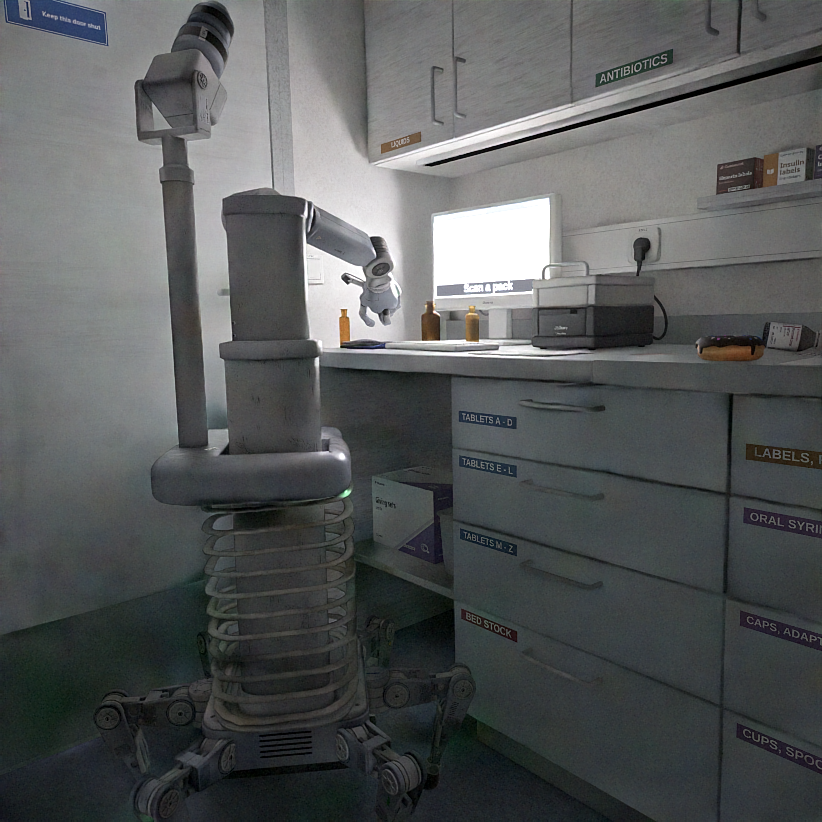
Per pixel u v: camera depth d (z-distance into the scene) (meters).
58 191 1.550
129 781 1.551
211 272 1.788
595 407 1.215
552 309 1.676
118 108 1.615
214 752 1.215
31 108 1.504
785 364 0.987
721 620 1.112
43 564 1.592
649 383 1.130
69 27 1.538
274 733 1.259
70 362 1.593
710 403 1.089
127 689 1.738
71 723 1.660
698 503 1.120
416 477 2.066
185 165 1.229
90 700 1.683
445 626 2.286
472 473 1.495
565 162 1.955
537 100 1.593
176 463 1.163
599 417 1.243
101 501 1.661
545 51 1.564
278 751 1.264
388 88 1.965
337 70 1.997
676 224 1.677
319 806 1.455
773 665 1.058
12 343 1.516
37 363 1.550
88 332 1.612
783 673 1.048
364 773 1.219
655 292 1.790
